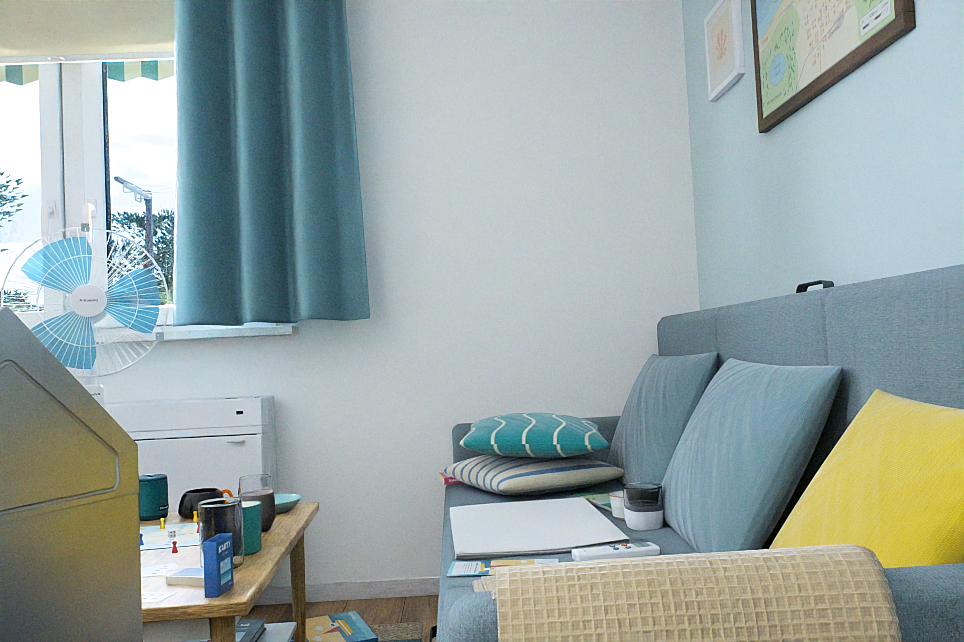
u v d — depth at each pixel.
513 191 2.887
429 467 2.833
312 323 2.841
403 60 2.894
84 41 2.812
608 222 2.894
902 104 1.560
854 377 1.397
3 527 0.736
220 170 2.714
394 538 2.818
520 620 0.756
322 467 2.820
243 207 2.584
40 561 0.768
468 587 1.453
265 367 2.829
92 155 2.872
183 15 2.608
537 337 2.867
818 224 1.937
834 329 1.471
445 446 2.838
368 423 2.832
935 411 1.094
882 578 0.776
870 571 0.781
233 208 2.759
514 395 2.855
